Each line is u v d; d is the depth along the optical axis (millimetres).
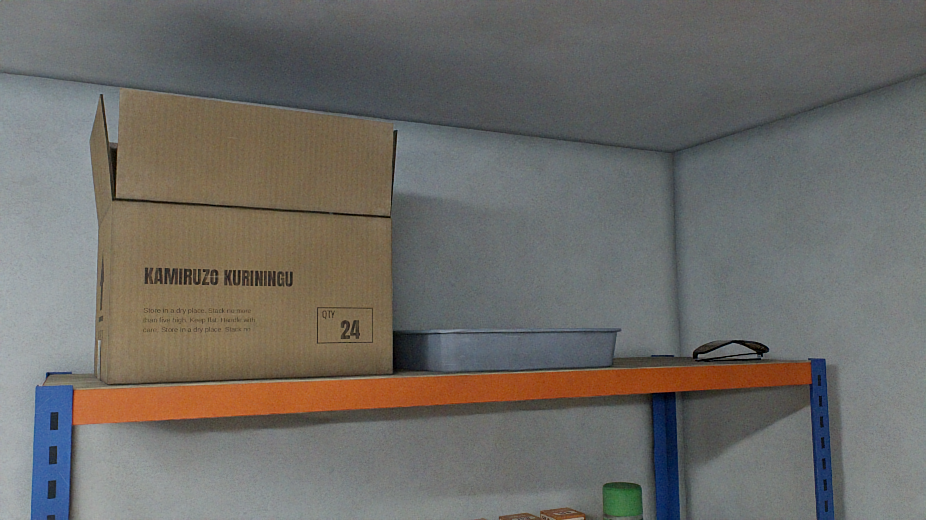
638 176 1903
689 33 1176
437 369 1186
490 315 1686
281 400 1006
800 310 1600
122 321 964
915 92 1394
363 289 1117
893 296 1420
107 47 1203
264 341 1043
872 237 1461
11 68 1290
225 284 1027
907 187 1402
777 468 1640
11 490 1263
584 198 1825
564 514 1599
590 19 1119
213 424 1411
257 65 1291
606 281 1832
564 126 1693
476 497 1632
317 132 1093
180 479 1378
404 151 1629
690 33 1176
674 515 1809
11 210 1298
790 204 1631
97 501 1317
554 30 1158
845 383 1502
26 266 1301
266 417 1454
